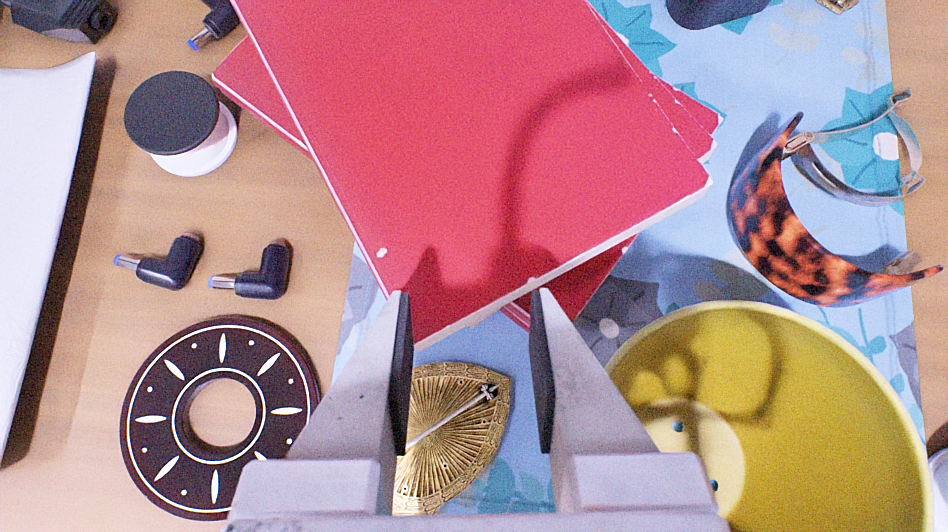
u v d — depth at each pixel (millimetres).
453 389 254
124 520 244
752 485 239
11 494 246
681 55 300
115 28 305
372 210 208
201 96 268
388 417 123
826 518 209
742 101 294
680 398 250
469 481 244
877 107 293
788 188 281
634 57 244
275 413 249
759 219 250
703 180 211
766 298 267
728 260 272
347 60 224
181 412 249
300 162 285
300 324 265
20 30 304
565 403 119
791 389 220
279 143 288
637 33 304
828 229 276
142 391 251
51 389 257
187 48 302
